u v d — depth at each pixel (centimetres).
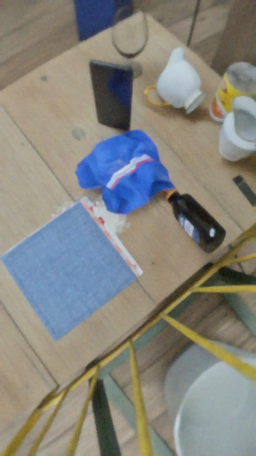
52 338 44.1
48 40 133.5
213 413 96.9
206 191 50.2
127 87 40.8
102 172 48.4
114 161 47.6
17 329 44.3
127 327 44.8
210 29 137.6
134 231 48.3
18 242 47.4
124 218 48.8
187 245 47.9
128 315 45.2
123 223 48.6
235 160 51.0
